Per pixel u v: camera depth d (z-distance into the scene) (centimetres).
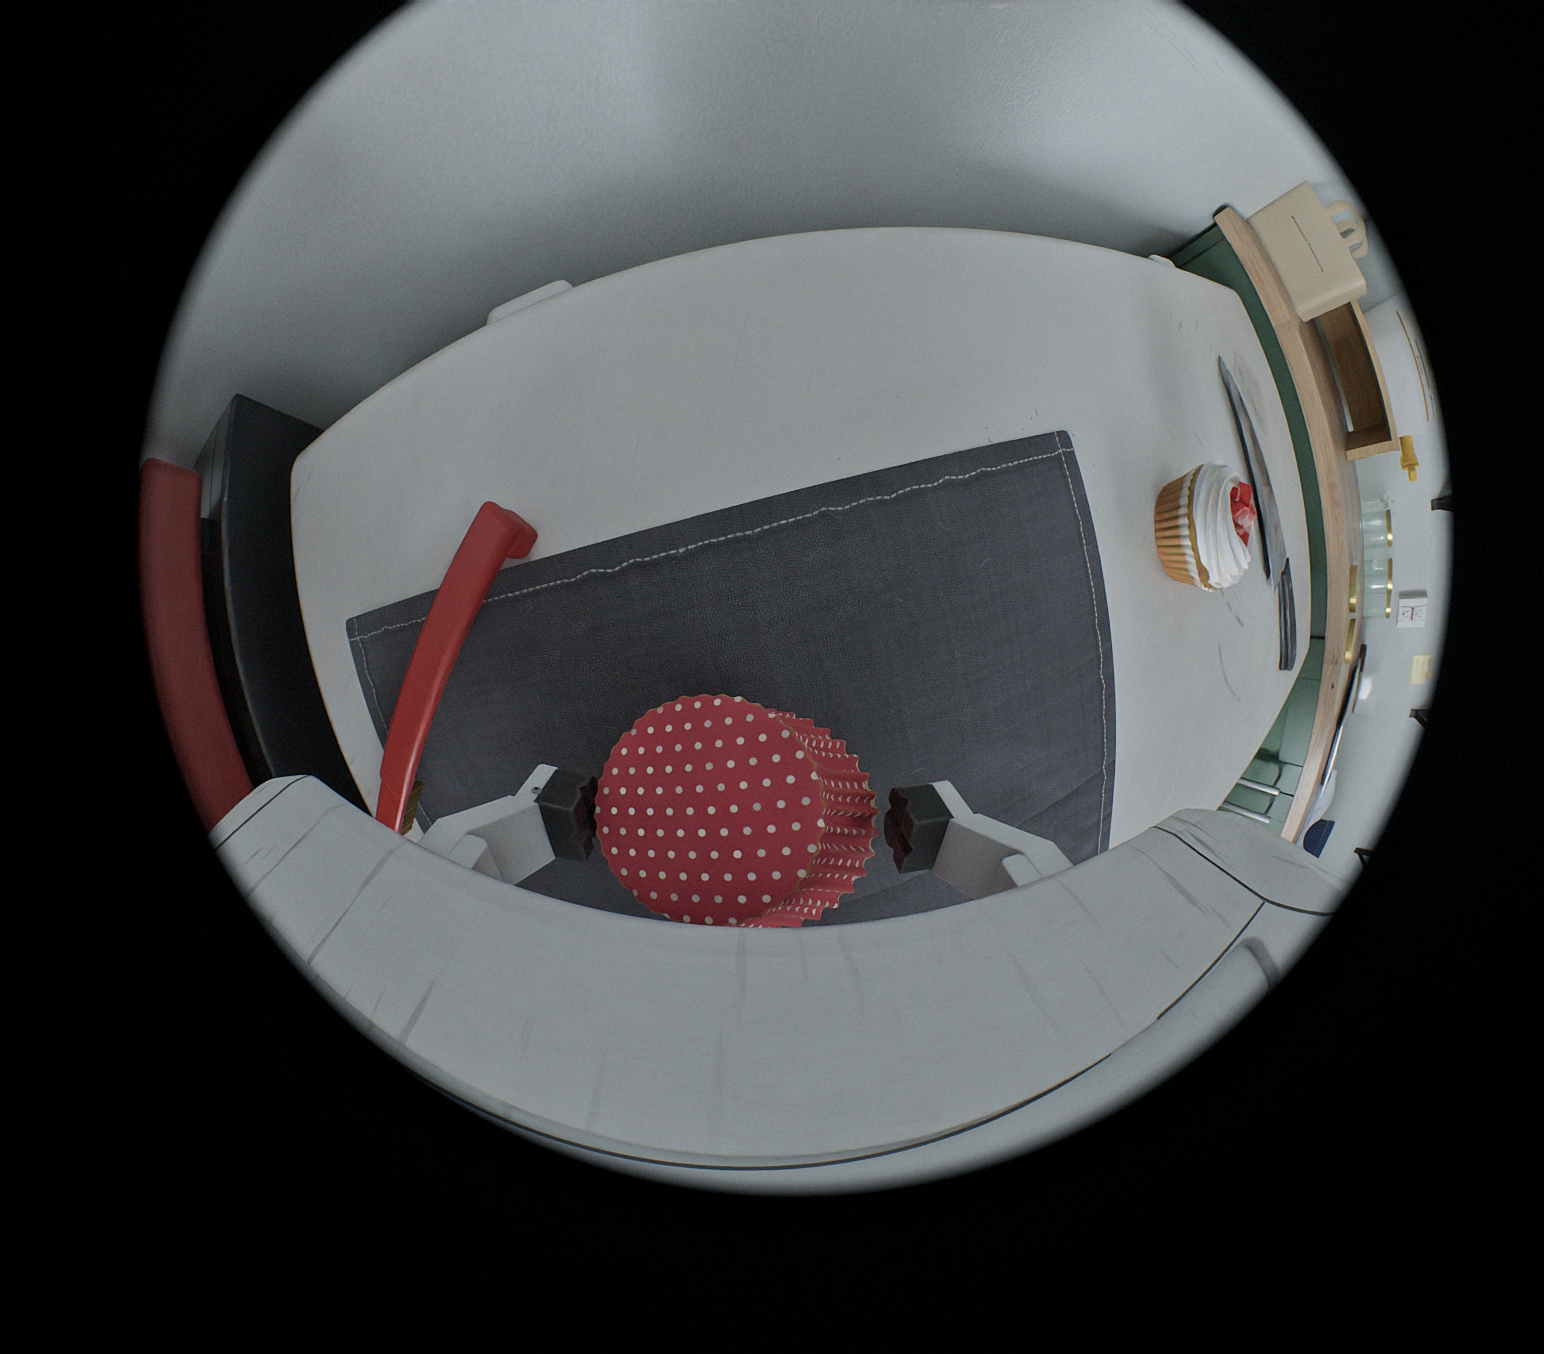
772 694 13.5
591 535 13.2
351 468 11.6
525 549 12.2
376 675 11.1
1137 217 28.5
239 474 8.2
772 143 19.2
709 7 7.6
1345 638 17.6
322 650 10.6
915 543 14.6
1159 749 16.2
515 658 12.4
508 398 13.0
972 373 15.6
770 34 10.2
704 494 13.8
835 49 11.8
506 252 19.8
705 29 9.1
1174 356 18.6
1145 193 23.5
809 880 6.8
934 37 10.4
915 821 7.5
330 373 17.5
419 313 19.8
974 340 15.8
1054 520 15.6
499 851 5.5
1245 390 20.8
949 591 14.7
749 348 14.4
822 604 14.0
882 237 15.7
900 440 14.9
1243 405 18.9
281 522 12.6
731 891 6.3
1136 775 15.9
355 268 11.8
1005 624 14.9
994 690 14.7
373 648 11.2
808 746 9.0
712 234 27.2
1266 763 31.0
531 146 12.7
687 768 8.3
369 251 11.7
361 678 10.9
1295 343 19.5
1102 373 17.0
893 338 15.2
